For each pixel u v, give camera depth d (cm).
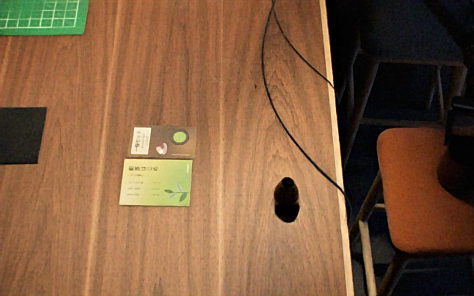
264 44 158.8
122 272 129.3
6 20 162.5
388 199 169.9
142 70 154.8
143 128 146.4
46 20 162.4
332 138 145.2
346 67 245.5
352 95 238.8
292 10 164.4
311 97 150.8
